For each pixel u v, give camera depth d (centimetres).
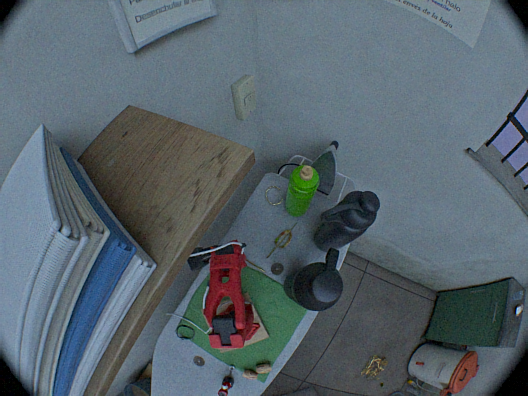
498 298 32.6
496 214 29.5
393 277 117.6
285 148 77.4
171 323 41.6
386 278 118.1
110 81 17.6
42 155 6.2
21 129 7.8
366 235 98.4
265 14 33.4
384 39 25.2
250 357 37.1
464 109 23.1
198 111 38.4
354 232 32.8
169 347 37.6
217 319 22.2
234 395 30.2
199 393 29.9
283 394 78.9
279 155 83.7
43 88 8.7
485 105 17.6
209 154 16.1
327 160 47.3
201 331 40.9
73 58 10.5
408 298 106.3
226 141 16.7
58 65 9.1
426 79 25.8
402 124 39.3
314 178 42.1
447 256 64.4
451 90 22.8
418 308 99.7
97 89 16.4
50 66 8.1
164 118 19.3
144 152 16.8
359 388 73.1
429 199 50.8
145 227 12.9
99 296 7.2
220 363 36.0
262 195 61.0
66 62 9.9
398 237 80.8
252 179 90.3
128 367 43.4
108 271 7.8
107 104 19.1
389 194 63.0
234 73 41.8
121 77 18.8
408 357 78.3
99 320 7.3
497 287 37.9
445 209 48.0
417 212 59.6
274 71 48.8
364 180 65.9
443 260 69.0
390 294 111.1
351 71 36.8
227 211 80.0
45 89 9.1
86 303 6.4
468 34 10.4
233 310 34.4
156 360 34.6
